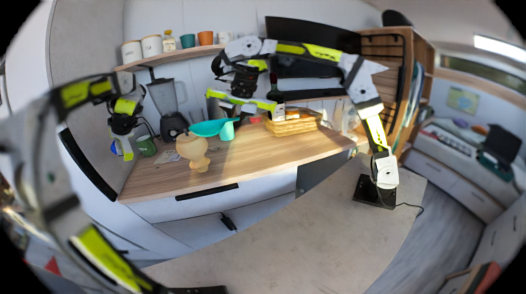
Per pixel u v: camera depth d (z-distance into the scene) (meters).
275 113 0.657
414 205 0.315
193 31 0.566
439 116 1.610
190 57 0.628
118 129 0.245
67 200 0.052
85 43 0.174
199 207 0.468
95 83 0.114
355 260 0.222
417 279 0.316
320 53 0.231
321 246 0.279
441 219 0.702
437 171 1.027
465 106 1.072
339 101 1.176
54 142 0.052
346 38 0.722
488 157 0.494
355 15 0.750
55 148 0.053
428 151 1.137
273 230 0.340
